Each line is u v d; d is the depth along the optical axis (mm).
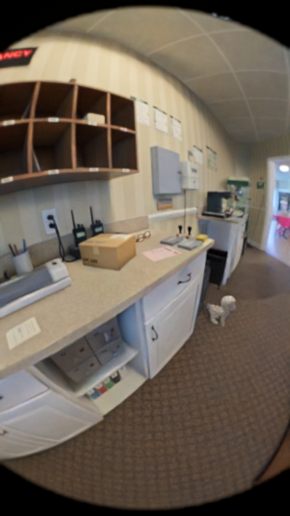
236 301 1526
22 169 412
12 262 438
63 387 343
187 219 1507
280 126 1167
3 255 449
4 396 145
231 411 519
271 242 3392
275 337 958
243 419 433
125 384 723
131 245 570
